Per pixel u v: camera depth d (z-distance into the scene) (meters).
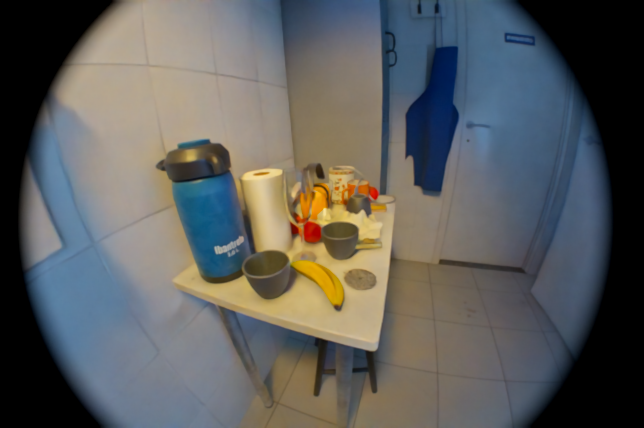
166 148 0.429
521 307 1.100
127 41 0.297
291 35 0.771
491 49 0.971
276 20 0.728
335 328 0.334
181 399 0.482
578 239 0.815
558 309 0.902
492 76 1.036
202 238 0.397
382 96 0.776
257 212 0.480
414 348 1.002
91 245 0.305
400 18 1.037
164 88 0.398
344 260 0.501
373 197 0.818
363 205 0.675
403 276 1.515
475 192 1.353
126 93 0.326
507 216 1.325
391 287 1.426
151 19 0.324
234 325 0.565
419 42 1.064
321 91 0.833
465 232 1.487
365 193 0.746
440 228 1.474
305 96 0.864
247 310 0.388
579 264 0.794
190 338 0.524
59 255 0.252
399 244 1.652
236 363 0.715
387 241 0.564
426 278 1.470
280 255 0.431
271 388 0.875
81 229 0.287
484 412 0.657
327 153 0.936
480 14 0.904
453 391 0.772
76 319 0.272
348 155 0.908
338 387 0.502
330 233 0.536
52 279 0.240
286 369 0.960
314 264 0.434
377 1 0.620
